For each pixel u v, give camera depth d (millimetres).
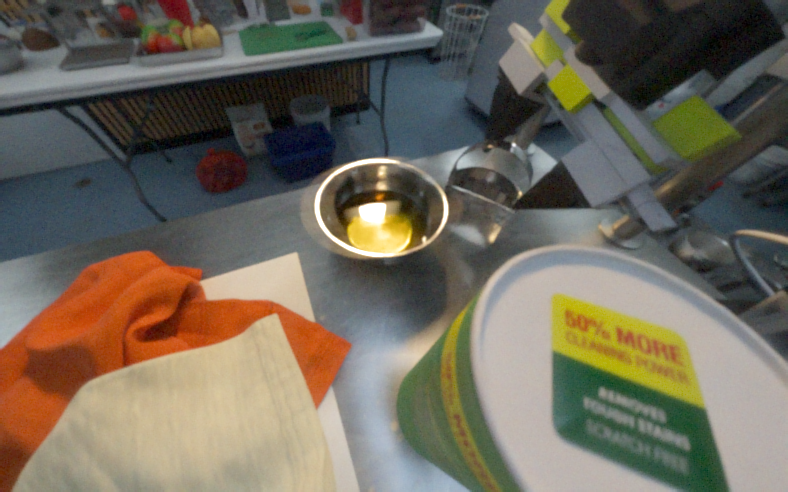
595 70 156
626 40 104
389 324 235
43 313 235
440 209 251
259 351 206
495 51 1729
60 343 176
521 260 66
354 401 200
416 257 276
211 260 272
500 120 236
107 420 160
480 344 54
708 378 53
